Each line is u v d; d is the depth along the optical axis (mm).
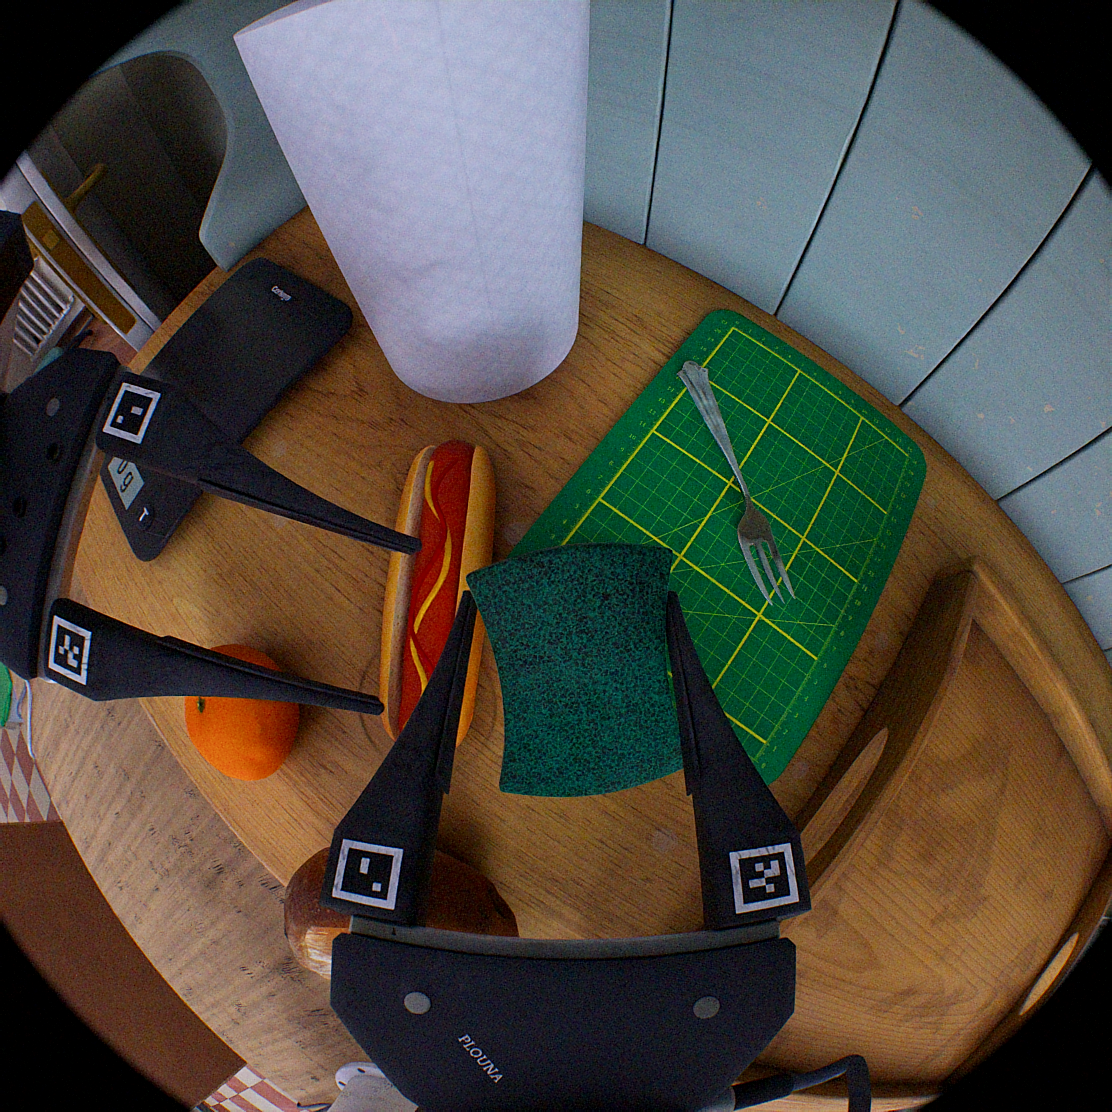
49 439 82
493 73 87
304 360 263
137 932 273
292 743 203
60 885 491
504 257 168
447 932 87
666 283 290
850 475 248
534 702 160
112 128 375
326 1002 273
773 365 268
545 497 252
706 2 101
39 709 346
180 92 337
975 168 96
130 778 331
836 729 214
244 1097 577
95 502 268
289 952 289
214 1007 252
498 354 228
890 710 193
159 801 326
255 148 247
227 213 277
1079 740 165
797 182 181
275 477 125
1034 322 132
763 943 75
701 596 233
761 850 96
